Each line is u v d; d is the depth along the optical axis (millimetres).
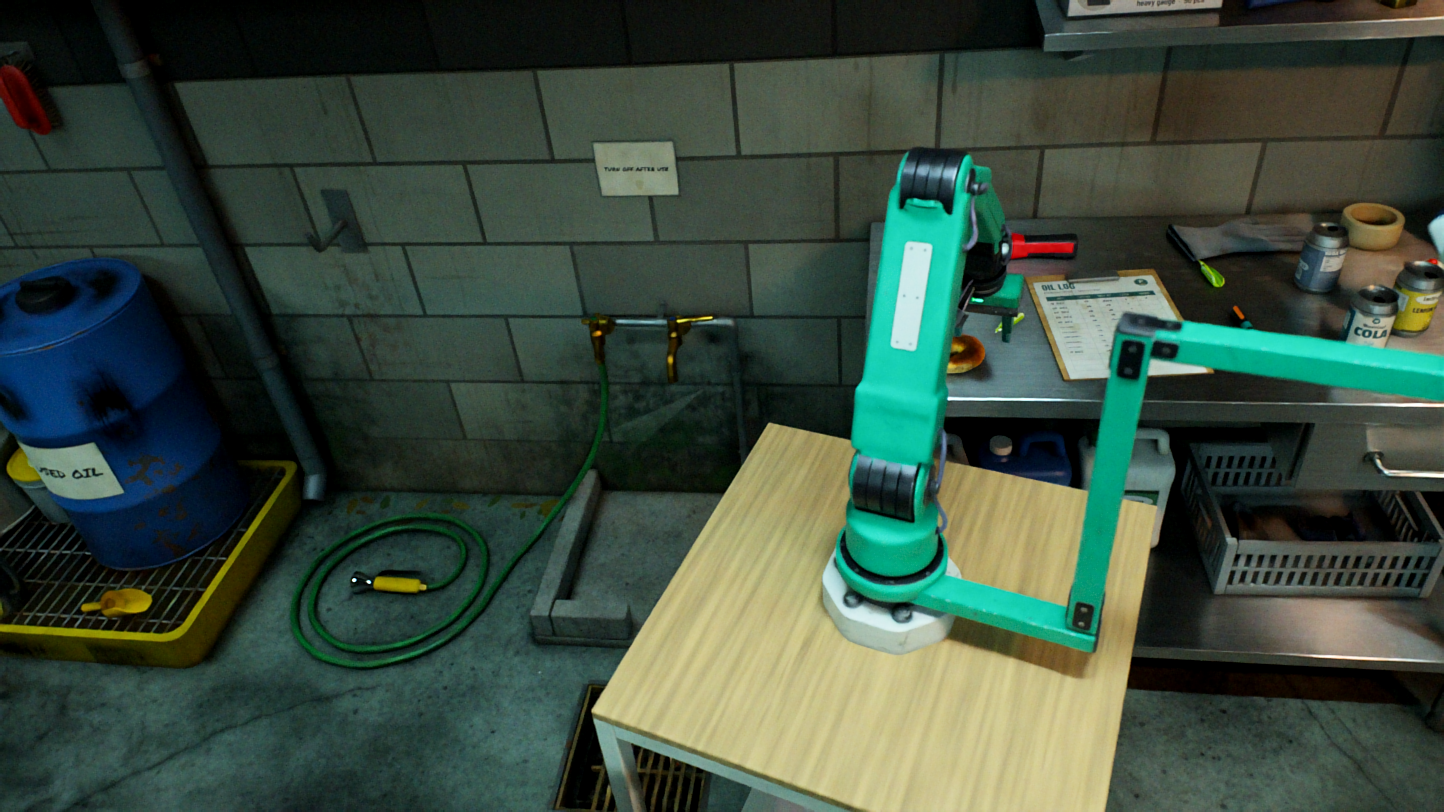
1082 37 1688
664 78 2057
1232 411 1628
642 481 2763
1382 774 2006
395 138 2226
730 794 2096
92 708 2419
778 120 2077
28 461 2701
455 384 2640
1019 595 1225
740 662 1292
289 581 2686
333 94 2183
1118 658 1249
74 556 2668
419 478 2876
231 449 2906
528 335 2508
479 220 2323
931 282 1114
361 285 2484
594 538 2659
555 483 2815
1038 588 1343
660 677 1286
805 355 2429
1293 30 1638
